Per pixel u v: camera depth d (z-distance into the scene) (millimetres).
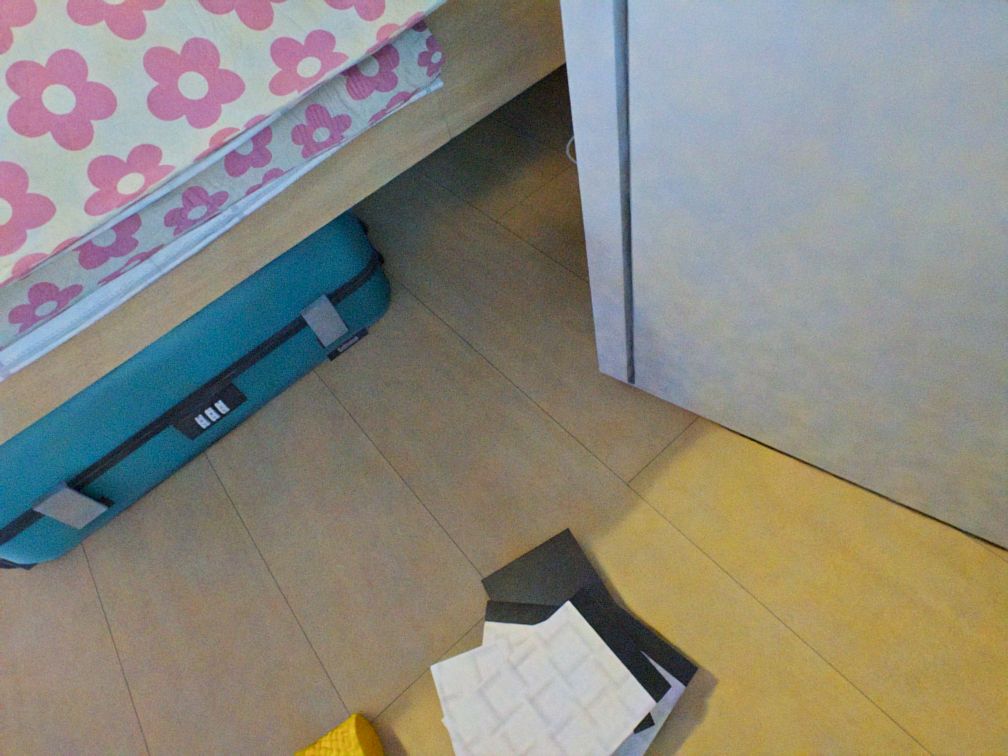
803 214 404
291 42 403
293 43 403
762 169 396
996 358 402
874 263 401
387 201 1070
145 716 642
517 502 690
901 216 365
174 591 719
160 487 813
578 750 485
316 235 732
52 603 746
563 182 996
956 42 286
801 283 450
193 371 722
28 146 364
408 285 934
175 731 626
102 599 734
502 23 673
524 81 741
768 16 324
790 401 566
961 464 497
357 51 419
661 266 529
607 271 582
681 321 572
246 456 812
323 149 533
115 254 484
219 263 624
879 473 570
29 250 361
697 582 600
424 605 645
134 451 734
